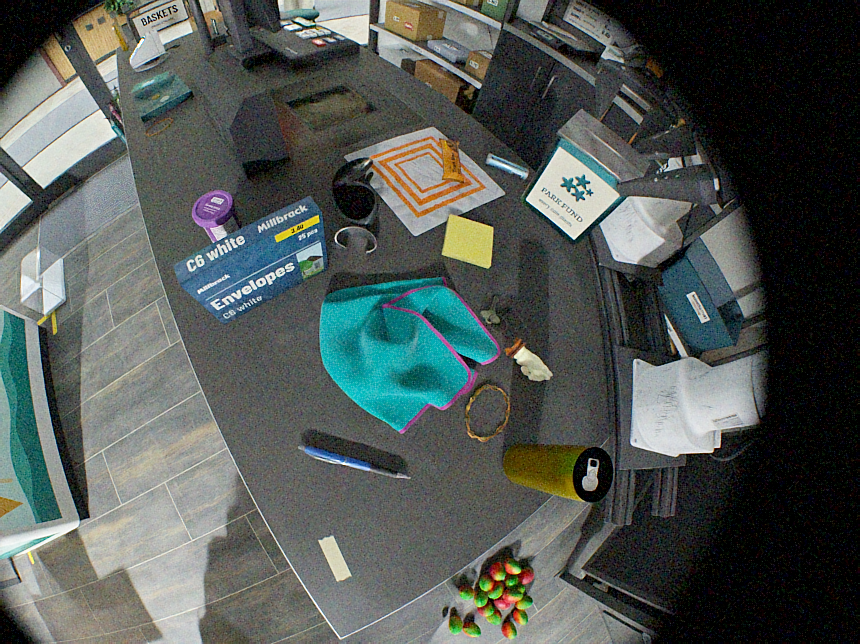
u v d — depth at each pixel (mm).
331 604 283
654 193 150
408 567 295
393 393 328
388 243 415
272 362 367
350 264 406
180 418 1245
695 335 872
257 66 599
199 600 1006
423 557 297
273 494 322
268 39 602
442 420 343
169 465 1184
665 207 268
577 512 1077
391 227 423
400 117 507
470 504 313
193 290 286
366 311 373
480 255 395
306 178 456
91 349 1350
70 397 1274
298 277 379
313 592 288
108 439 1214
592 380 351
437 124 501
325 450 336
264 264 316
